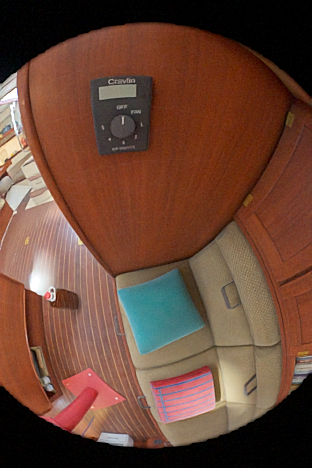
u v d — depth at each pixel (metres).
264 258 0.301
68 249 1.128
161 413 0.168
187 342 0.456
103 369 0.575
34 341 0.474
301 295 0.140
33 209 1.420
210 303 0.506
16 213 1.369
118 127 0.113
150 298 0.458
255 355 0.216
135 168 0.203
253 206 0.310
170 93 0.101
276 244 0.244
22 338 0.349
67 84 0.054
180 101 0.113
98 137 0.127
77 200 0.223
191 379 0.300
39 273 0.945
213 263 0.530
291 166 0.144
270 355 0.156
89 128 0.124
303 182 0.124
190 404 0.194
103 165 0.182
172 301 0.448
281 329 0.178
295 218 0.173
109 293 0.944
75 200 0.222
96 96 0.079
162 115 0.131
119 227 0.332
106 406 0.315
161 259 0.619
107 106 0.095
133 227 0.347
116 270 0.609
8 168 1.310
